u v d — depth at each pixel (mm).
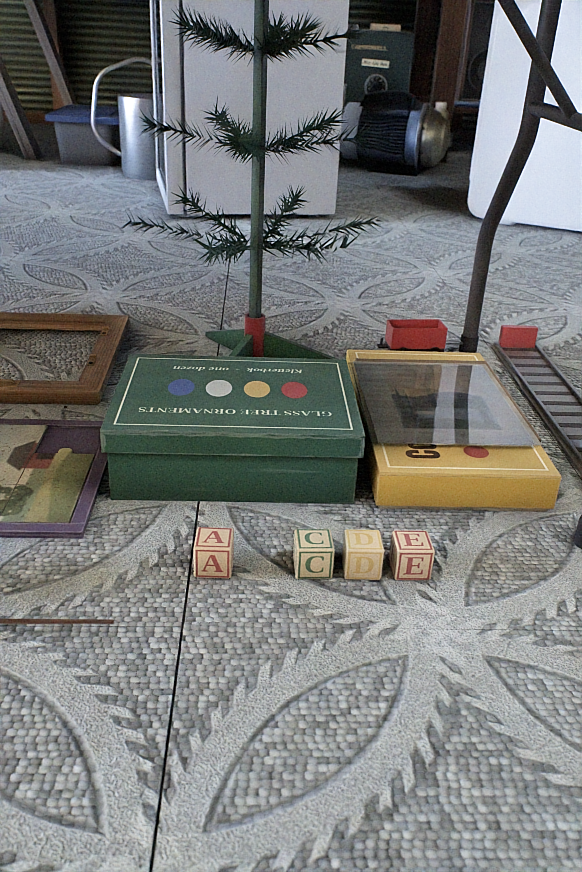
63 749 572
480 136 2115
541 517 874
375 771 567
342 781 558
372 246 1913
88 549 785
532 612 730
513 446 915
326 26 1925
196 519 845
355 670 654
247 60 1923
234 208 2080
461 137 3712
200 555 739
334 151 2067
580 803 552
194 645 671
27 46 3552
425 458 880
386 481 853
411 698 630
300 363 1004
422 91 3522
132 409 865
